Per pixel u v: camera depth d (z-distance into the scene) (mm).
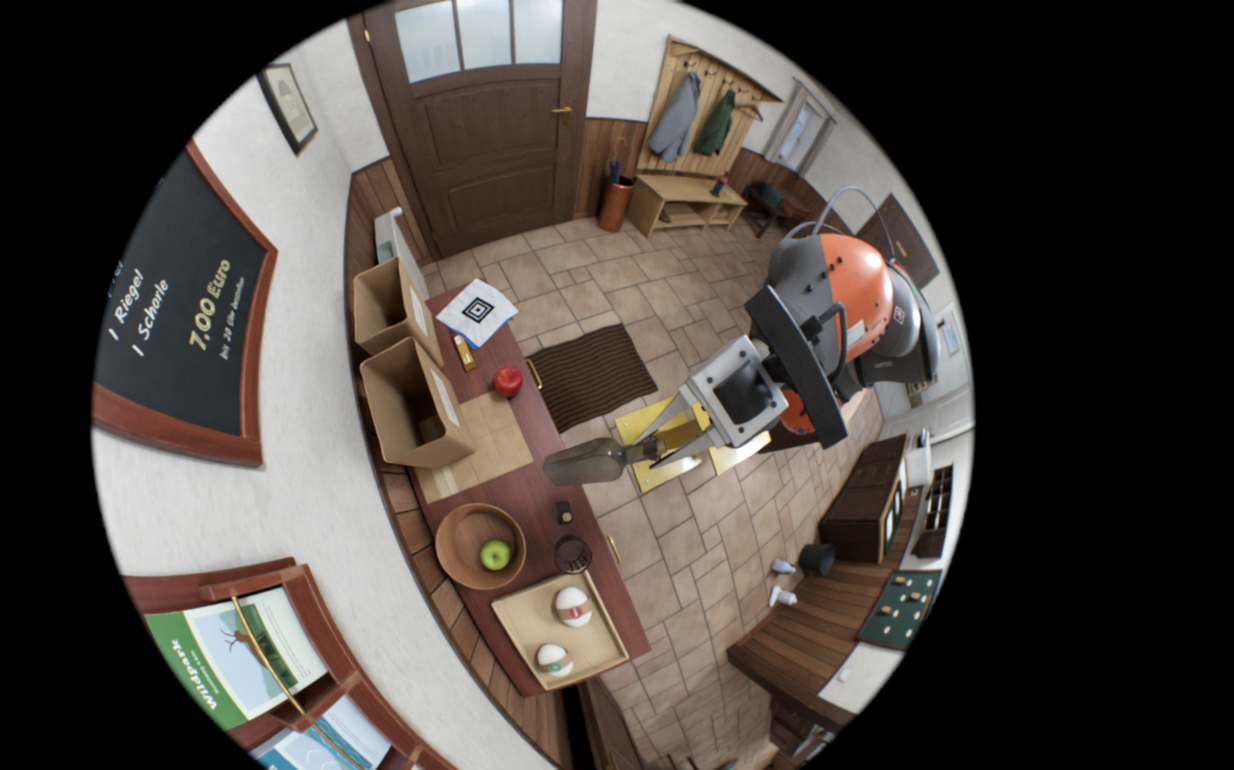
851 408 778
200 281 123
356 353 629
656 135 1064
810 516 1361
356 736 93
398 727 137
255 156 146
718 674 1106
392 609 355
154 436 61
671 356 1639
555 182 1470
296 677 97
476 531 643
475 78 568
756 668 798
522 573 625
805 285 144
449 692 322
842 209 976
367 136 687
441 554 577
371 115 573
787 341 124
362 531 398
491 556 582
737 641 1171
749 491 1436
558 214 1790
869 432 1496
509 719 389
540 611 595
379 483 521
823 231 1503
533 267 1792
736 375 188
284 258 345
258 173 185
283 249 339
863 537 791
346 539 345
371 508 461
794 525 1357
